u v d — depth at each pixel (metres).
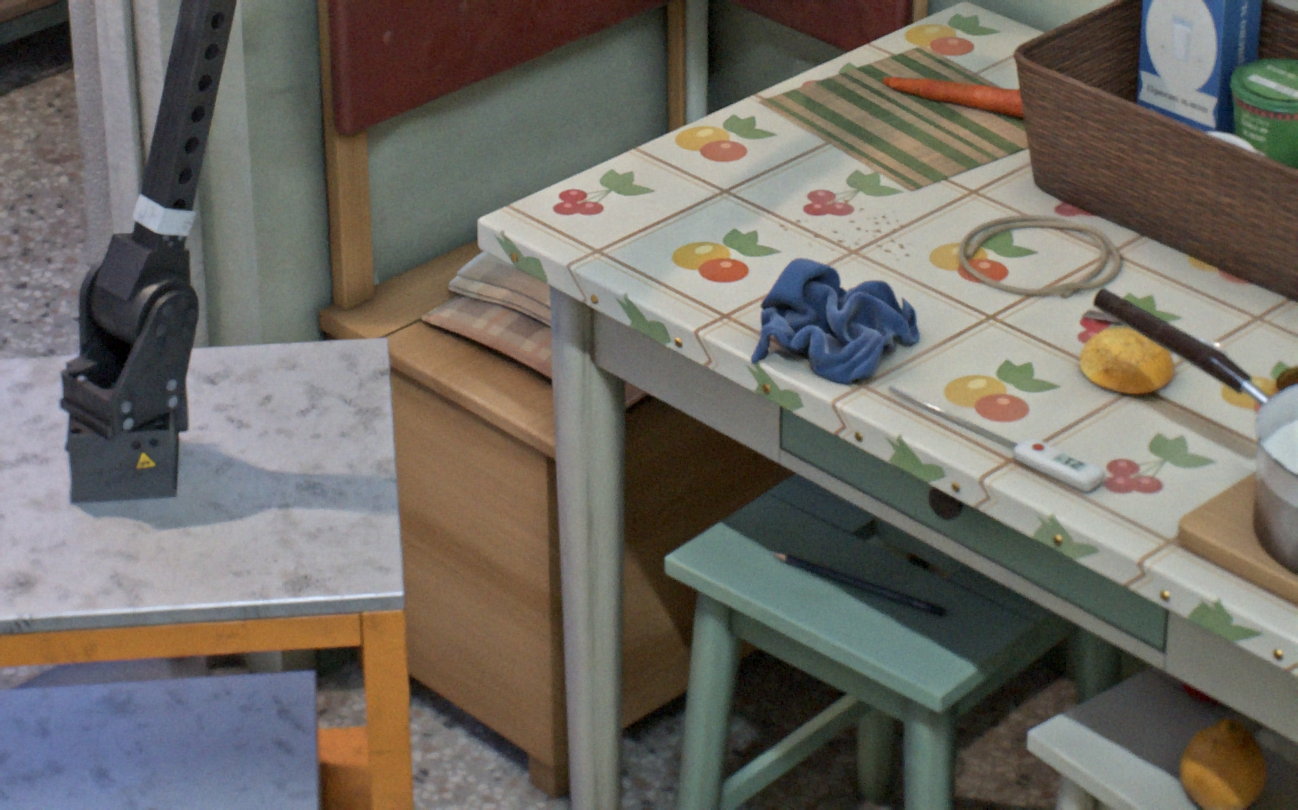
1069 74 3.211
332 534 2.901
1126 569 2.663
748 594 3.154
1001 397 2.864
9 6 4.993
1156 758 2.930
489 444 3.466
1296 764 3.156
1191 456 2.780
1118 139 3.075
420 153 3.659
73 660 2.824
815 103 3.350
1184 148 3.016
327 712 3.731
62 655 2.821
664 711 3.725
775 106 3.346
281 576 2.847
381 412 3.074
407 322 3.583
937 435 2.813
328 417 3.068
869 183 3.205
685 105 3.880
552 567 3.458
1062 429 2.819
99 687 3.239
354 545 2.886
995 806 3.573
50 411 3.082
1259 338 2.945
